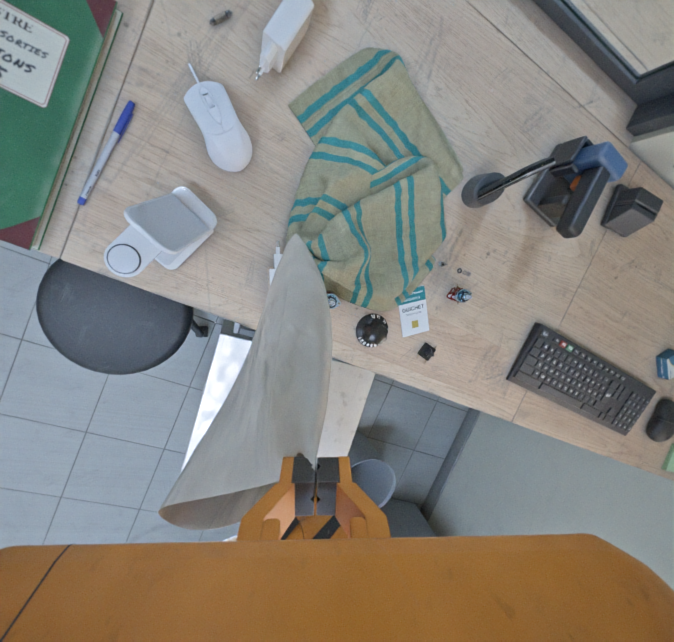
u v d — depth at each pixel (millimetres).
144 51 411
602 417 767
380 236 529
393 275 532
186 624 79
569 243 655
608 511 1145
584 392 735
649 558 1016
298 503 136
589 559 97
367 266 519
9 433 1256
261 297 511
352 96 486
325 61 469
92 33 377
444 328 614
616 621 83
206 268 481
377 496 1487
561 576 93
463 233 585
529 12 538
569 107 594
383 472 1529
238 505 212
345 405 802
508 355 670
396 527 1577
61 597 83
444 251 582
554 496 1313
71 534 1394
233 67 440
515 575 92
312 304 245
